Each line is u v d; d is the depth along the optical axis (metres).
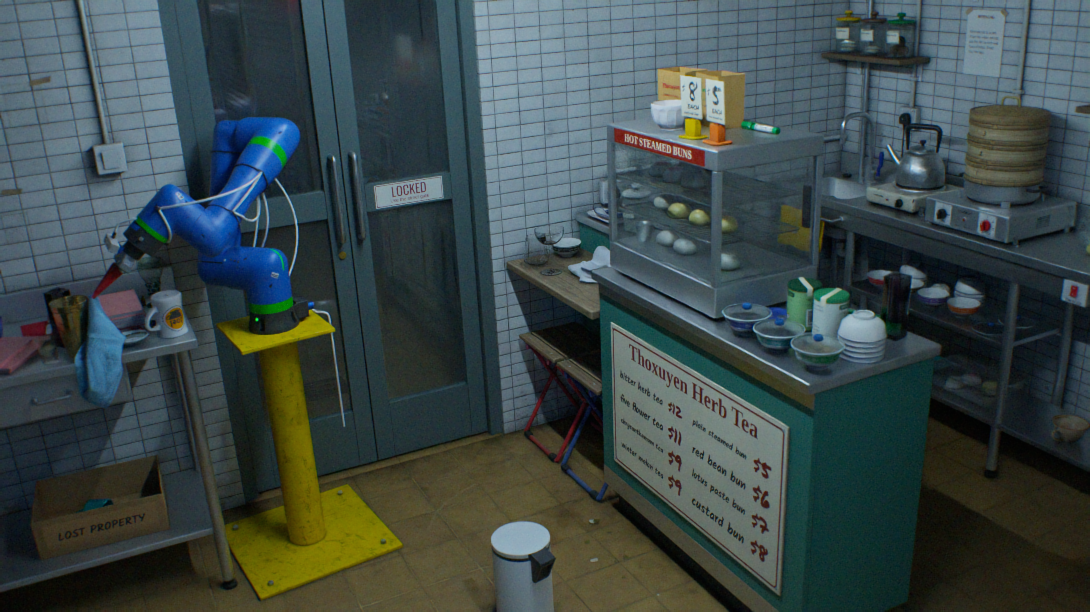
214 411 3.344
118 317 2.785
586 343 3.658
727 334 2.513
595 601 2.884
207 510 3.053
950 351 3.975
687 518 2.867
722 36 3.845
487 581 3.003
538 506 3.402
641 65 3.715
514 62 3.473
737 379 2.502
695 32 3.782
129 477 3.133
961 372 3.756
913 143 3.933
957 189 3.654
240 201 2.706
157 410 3.251
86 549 2.867
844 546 2.447
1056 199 3.310
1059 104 3.300
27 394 2.578
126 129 2.949
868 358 2.290
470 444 3.862
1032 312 3.573
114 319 2.770
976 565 2.945
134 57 2.900
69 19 2.788
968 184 3.325
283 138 2.874
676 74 2.816
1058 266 2.969
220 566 3.000
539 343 3.682
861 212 3.703
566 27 3.525
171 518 3.016
